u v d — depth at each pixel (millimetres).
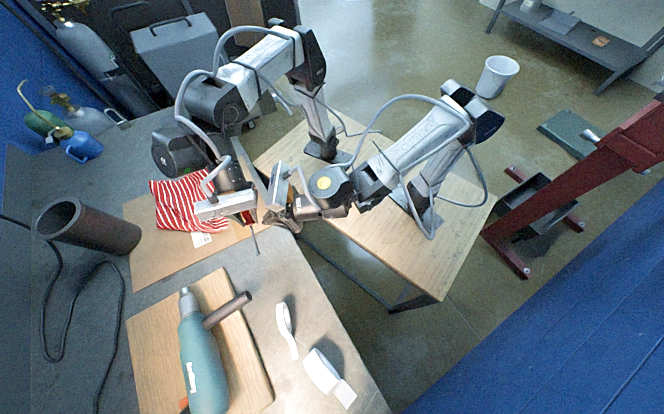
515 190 1653
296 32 431
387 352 1291
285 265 664
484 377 979
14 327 563
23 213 723
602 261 1230
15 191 735
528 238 1439
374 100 2285
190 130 354
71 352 566
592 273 1183
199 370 473
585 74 2469
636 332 686
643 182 1818
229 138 412
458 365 1229
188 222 707
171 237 702
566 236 1609
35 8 1309
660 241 1042
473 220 754
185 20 1383
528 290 1442
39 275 654
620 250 1210
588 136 863
